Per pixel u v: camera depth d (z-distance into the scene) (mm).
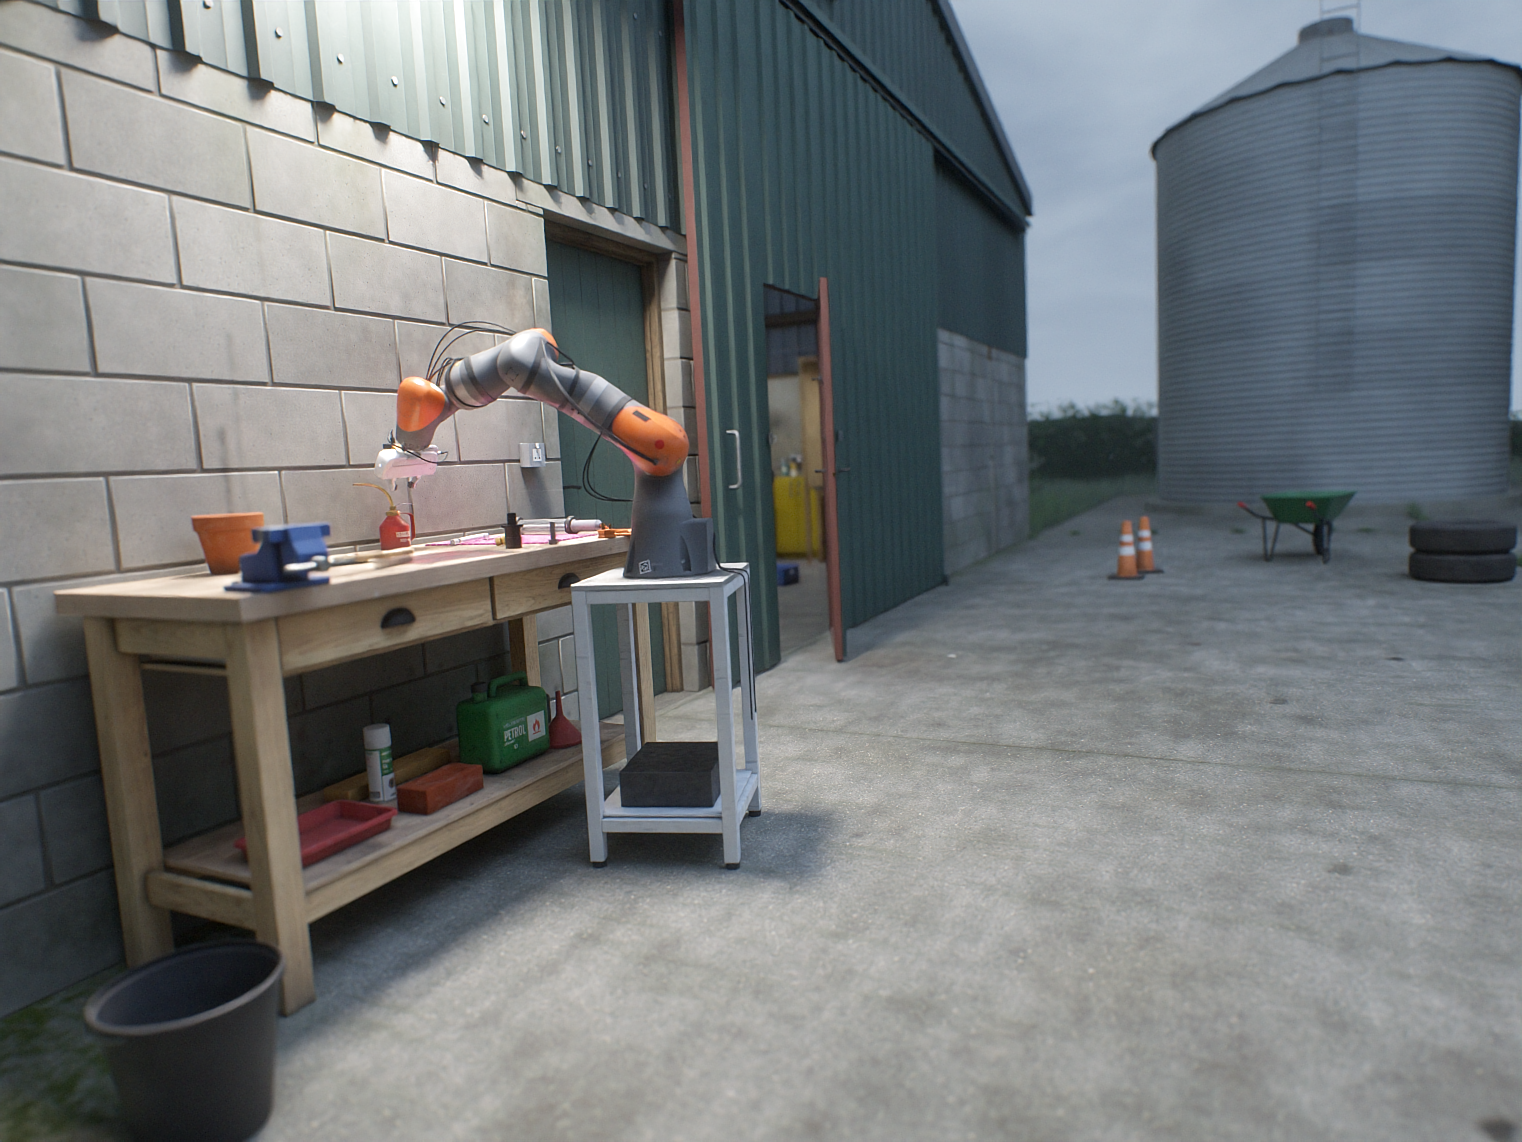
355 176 2850
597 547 2868
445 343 3175
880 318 6617
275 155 2614
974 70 9066
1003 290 10488
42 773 2112
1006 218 10396
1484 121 12200
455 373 2666
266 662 1946
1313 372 12745
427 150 3102
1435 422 12474
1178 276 14204
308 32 2697
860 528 6284
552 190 3662
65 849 2154
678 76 4328
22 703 2077
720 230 4588
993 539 10178
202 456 2434
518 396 3499
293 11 2658
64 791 2151
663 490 2709
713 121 4523
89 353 2199
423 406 2738
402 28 3002
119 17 2246
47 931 2122
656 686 4610
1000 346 10376
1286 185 12676
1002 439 10543
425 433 2797
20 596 2073
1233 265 13289
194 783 2418
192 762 2414
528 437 3545
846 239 6045
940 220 8319
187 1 2369
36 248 2098
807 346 10990
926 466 7525
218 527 2295
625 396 2639
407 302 3029
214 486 2462
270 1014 1645
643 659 3173
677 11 4293
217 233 2467
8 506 2052
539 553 2632
